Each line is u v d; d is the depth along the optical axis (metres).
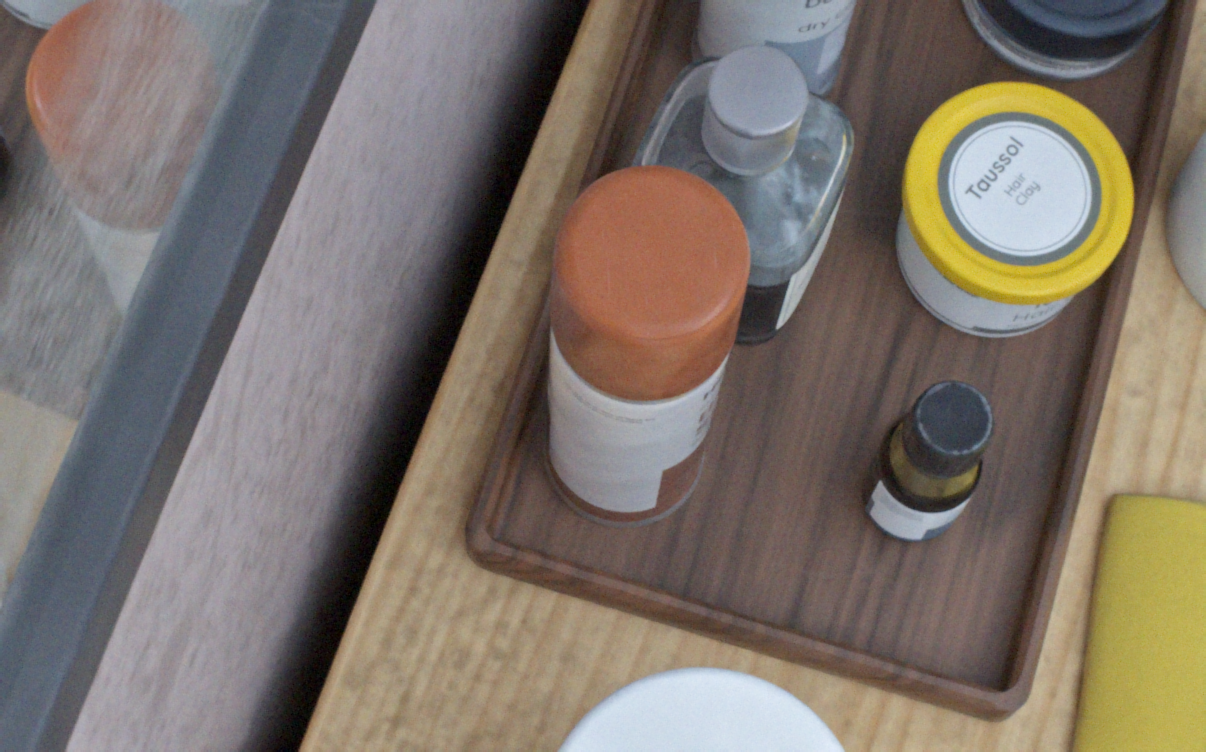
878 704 0.700
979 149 0.697
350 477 0.751
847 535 0.710
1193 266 0.731
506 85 0.796
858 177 0.746
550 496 0.711
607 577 0.687
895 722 0.699
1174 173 0.757
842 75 0.757
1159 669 0.690
